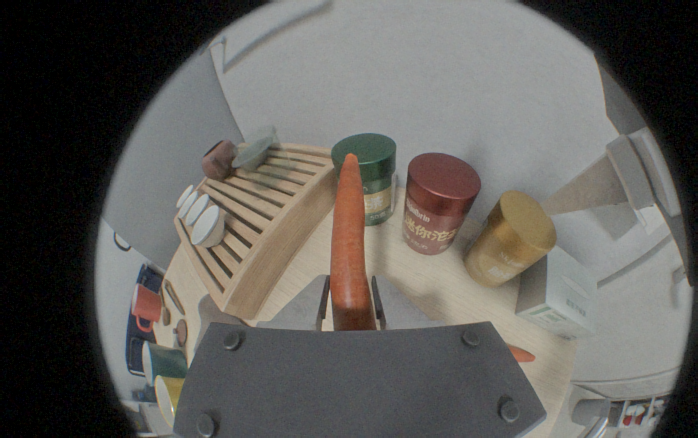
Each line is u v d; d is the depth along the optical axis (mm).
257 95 173
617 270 143
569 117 70
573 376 634
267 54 81
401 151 232
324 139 262
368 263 233
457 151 192
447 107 144
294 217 198
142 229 116
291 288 218
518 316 211
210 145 226
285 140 292
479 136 158
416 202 165
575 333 165
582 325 144
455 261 237
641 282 103
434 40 69
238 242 177
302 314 76
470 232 255
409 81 129
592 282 166
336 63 118
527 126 113
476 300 219
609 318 217
